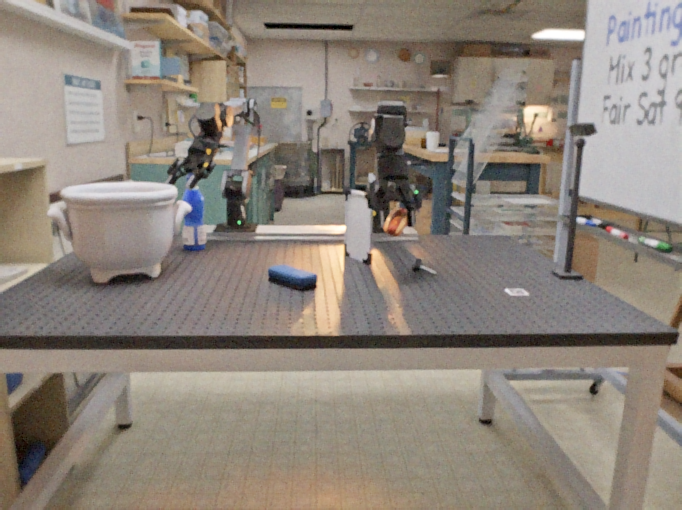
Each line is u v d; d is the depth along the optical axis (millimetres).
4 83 1945
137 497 1703
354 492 1751
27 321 1102
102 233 1311
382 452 1970
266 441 2025
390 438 2060
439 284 1420
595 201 1983
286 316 1163
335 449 1984
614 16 1861
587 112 2053
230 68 5042
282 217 6801
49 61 2278
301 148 8328
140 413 2198
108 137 2956
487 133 3234
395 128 1333
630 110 1767
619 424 2175
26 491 1359
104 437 2024
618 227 1865
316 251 1754
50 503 1663
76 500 1680
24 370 1056
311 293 1322
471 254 1752
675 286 4118
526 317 1182
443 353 1099
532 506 1695
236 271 1503
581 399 2375
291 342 1065
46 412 1779
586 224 1902
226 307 1211
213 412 2220
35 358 1053
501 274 1522
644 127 1690
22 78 2067
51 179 2316
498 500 1722
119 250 1338
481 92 8765
